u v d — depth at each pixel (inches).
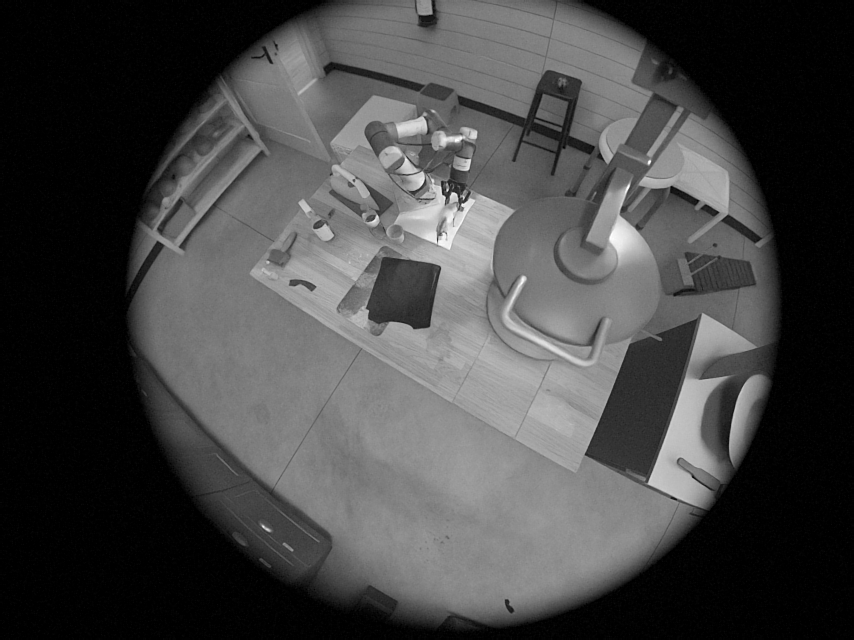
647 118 23.16
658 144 56.37
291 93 69.89
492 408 39.54
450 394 40.30
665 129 72.18
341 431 68.10
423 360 41.94
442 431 67.62
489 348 42.22
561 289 26.75
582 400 39.46
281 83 67.63
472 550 58.90
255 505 53.41
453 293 45.17
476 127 98.86
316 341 75.54
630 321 26.05
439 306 44.54
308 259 47.93
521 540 59.24
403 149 86.06
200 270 83.99
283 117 83.91
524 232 29.17
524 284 27.40
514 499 62.25
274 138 99.05
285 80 65.88
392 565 58.06
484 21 71.40
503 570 57.16
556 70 74.89
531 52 73.76
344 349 74.65
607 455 50.58
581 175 78.24
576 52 67.48
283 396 71.05
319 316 44.58
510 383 40.54
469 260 46.95
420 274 45.47
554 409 39.22
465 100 100.04
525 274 27.64
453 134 36.84
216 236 87.92
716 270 69.49
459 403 39.88
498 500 62.31
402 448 66.60
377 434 67.74
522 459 65.04
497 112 98.06
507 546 58.93
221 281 82.37
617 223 29.41
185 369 73.71
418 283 45.08
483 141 96.50
